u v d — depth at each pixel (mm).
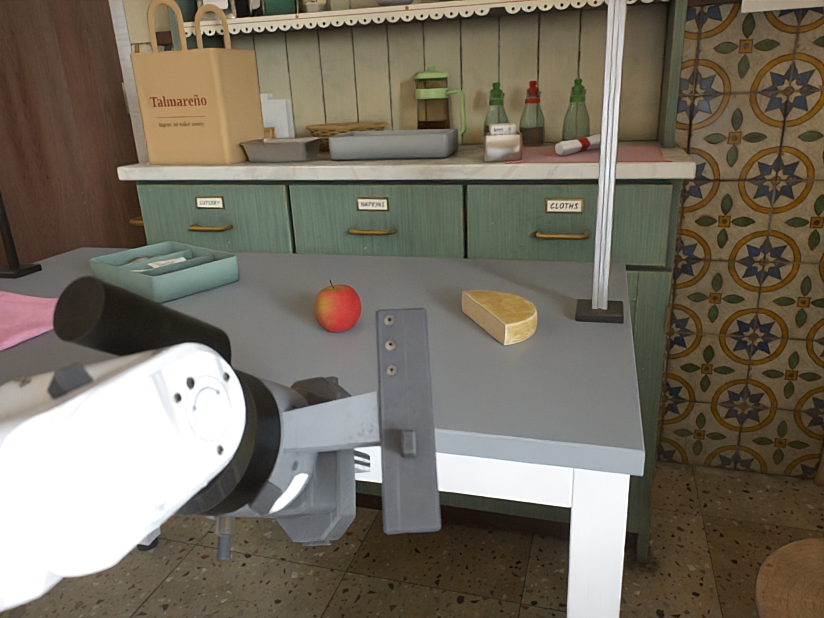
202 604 1394
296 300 964
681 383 1746
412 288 997
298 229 1402
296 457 390
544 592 1384
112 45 1912
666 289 1223
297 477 395
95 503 238
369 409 358
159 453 271
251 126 1496
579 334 787
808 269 1565
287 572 1474
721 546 1499
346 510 461
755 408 1712
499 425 584
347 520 465
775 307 1615
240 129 1458
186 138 1447
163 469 271
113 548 250
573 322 827
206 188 1433
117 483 249
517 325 759
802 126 1471
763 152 1510
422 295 961
